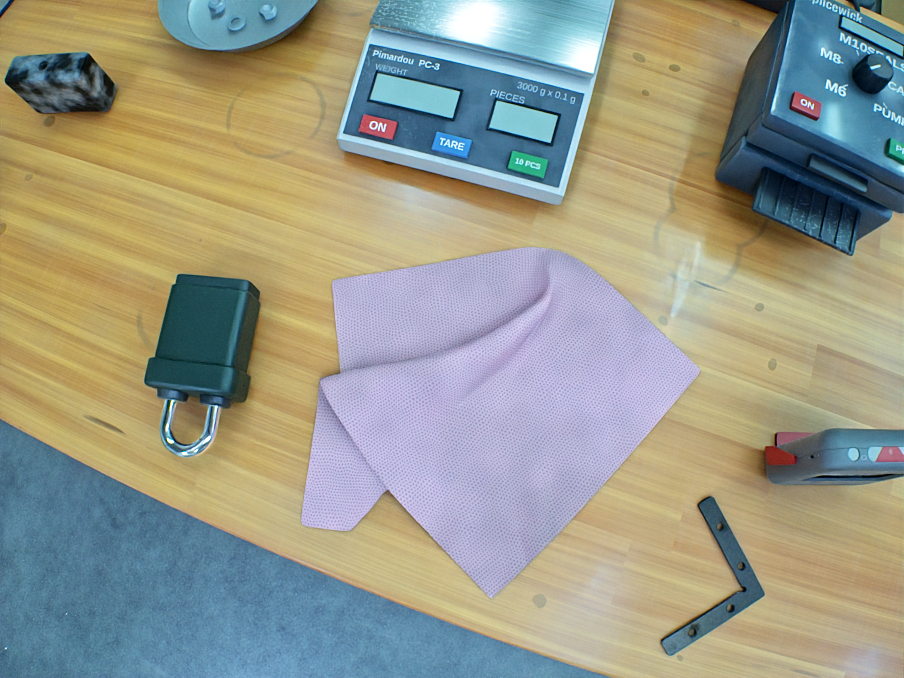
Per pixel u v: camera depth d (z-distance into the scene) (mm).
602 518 353
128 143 428
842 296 381
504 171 382
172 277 400
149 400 379
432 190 409
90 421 377
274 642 1207
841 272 385
